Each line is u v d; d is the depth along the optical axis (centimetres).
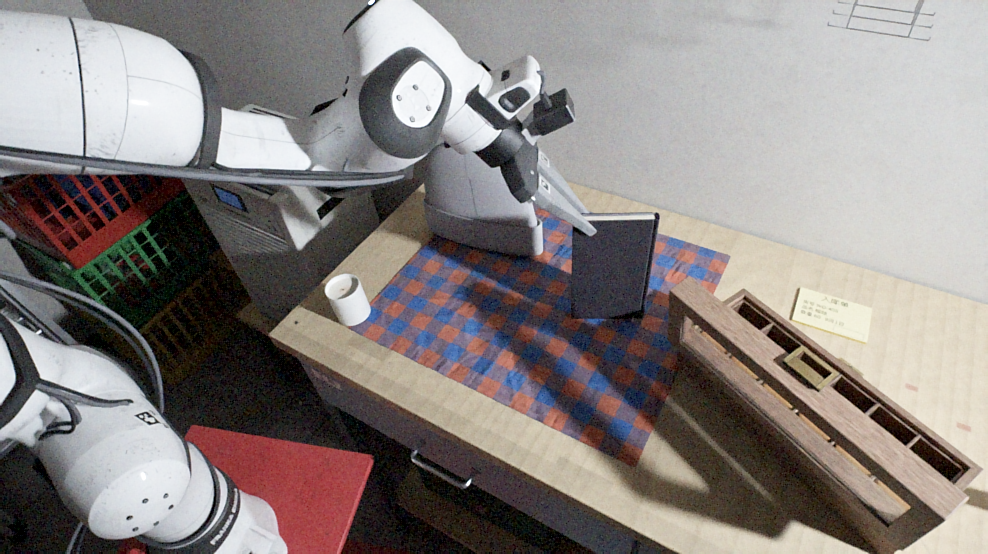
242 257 142.2
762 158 89.0
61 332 159.4
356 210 132.7
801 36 74.8
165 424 61.0
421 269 99.5
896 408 65.4
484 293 94.5
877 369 79.0
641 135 97.8
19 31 35.9
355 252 104.1
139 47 40.3
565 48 94.3
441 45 58.7
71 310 192.9
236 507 77.1
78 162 34.6
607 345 85.5
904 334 82.4
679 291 66.0
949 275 85.5
